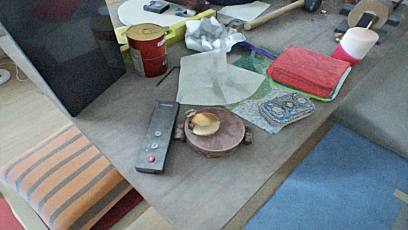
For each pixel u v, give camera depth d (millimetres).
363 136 1364
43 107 1433
